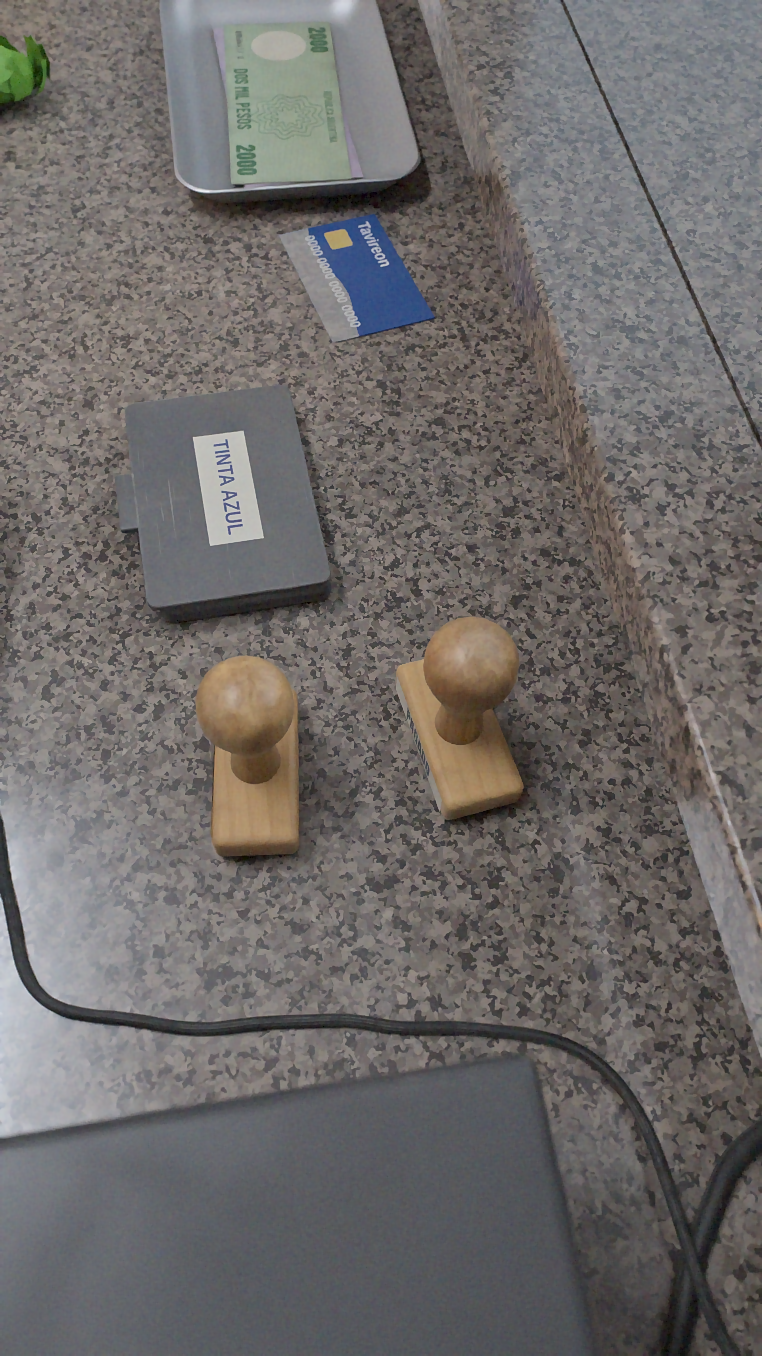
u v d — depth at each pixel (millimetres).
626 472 344
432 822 364
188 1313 178
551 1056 324
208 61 603
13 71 554
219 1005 330
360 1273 181
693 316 385
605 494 343
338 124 568
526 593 416
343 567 421
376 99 581
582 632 407
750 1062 325
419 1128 193
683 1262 292
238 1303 179
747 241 407
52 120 573
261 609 409
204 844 358
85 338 486
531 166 430
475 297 507
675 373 369
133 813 363
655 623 314
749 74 467
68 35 616
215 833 342
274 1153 191
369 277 512
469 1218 186
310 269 515
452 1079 198
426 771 366
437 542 428
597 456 349
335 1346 176
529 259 401
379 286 508
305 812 365
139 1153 190
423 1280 181
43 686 389
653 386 365
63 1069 319
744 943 276
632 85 461
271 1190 187
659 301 389
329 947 340
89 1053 322
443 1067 200
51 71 597
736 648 309
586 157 434
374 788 370
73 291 503
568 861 358
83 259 515
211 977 335
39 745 376
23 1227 184
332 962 338
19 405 463
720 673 305
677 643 310
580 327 380
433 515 436
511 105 452
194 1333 176
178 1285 180
